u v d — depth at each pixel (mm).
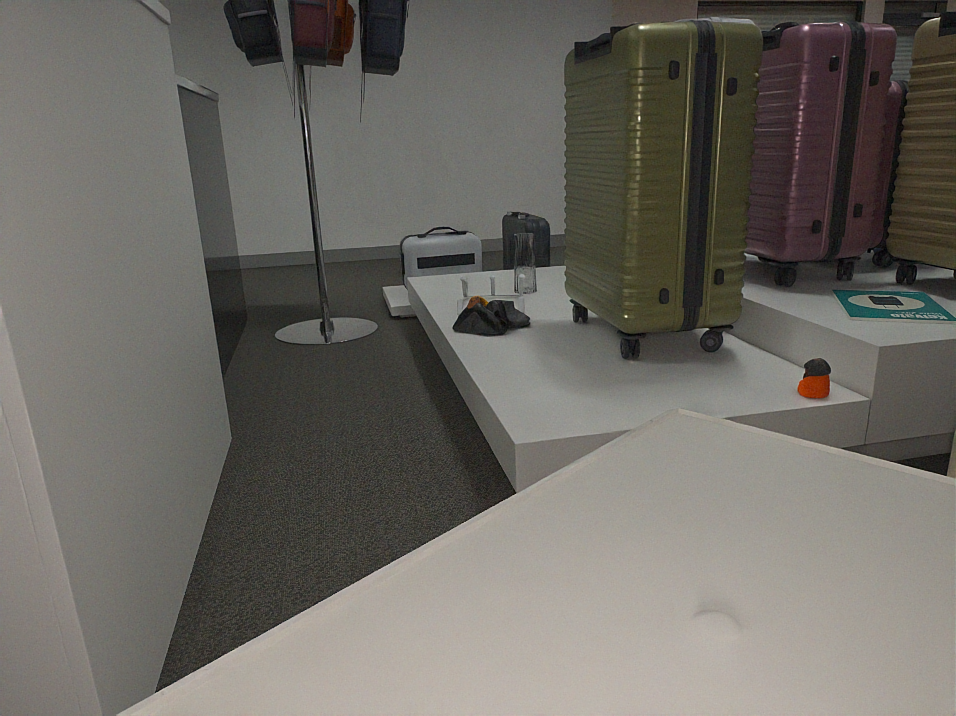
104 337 858
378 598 457
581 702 367
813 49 1685
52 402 687
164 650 977
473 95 4295
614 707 363
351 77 4120
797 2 10523
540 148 4474
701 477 600
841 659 390
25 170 678
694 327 1661
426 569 486
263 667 400
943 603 432
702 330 1929
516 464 1274
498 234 4576
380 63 2394
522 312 2171
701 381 1538
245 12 2447
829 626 416
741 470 609
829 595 443
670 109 1490
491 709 365
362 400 2014
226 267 2438
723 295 1643
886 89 1763
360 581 475
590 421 1347
